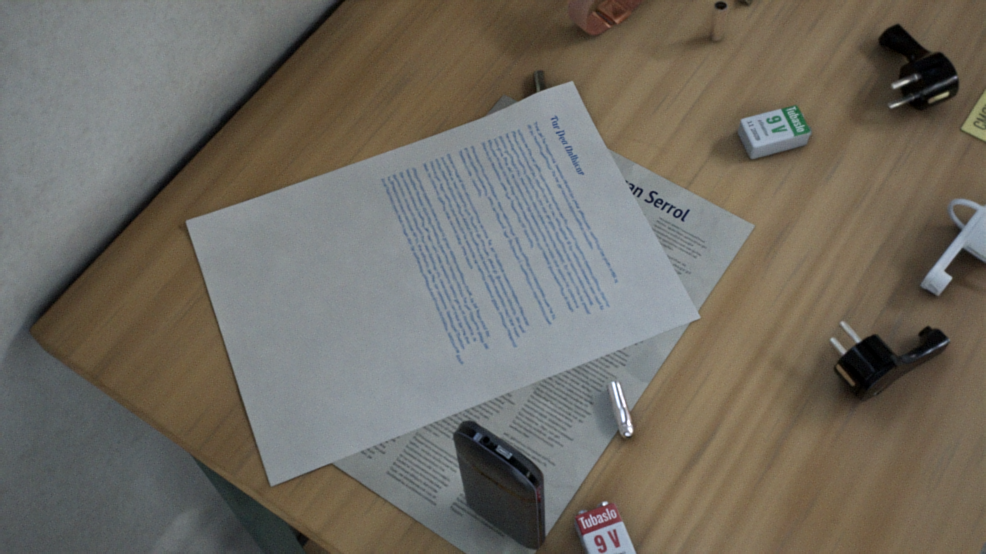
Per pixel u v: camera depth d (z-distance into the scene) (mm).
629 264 807
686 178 842
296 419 759
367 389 768
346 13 929
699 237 816
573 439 747
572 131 863
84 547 1029
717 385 762
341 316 795
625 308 790
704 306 791
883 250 807
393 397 764
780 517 718
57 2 693
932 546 706
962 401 751
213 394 771
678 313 787
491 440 613
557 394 762
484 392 764
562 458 741
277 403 765
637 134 862
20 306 799
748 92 877
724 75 886
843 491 724
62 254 810
